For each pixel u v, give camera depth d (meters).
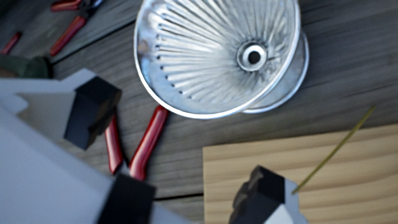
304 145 0.247
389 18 0.234
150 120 0.322
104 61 0.372
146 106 0.338
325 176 0.234
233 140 0.291
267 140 0.263
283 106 0.273
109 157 0.341
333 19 0.258
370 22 0.242
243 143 0.271
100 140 0.365
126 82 0.353
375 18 0.240
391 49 0.233
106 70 0.369
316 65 0.263
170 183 0.317
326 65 0.259
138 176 0.321
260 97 0.182
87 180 0.051
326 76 0.258
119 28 0.371
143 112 0.339
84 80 0.093
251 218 0.091
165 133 0.324
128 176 0.057
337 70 0.254
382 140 0.219
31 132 0.053
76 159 0.054
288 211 0.085
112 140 0.341
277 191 0.092
